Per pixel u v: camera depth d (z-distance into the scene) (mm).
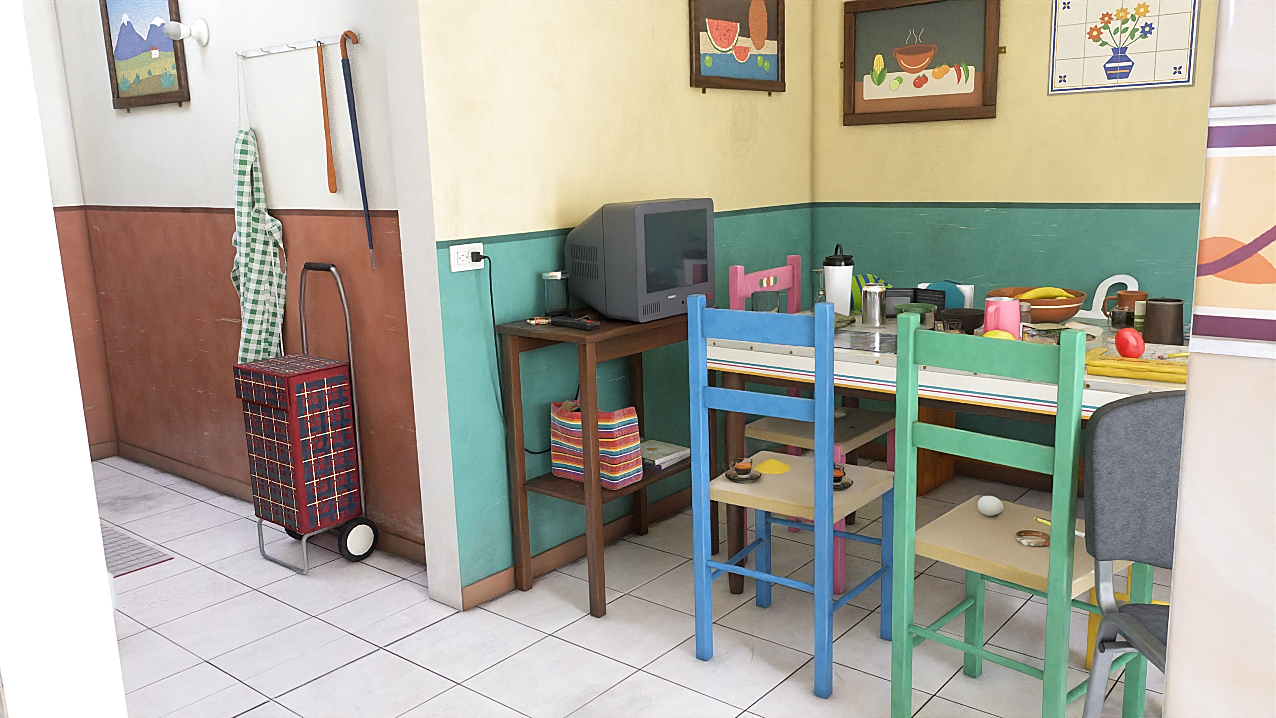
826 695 2334
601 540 2756
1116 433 1746
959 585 2923
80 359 4399
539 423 3019
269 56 3254
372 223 3060
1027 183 3558
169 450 4234
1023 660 2489
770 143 3833
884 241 3944
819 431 2218
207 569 3220
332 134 3111
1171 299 2469
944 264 3804
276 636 2743
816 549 2277
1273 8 326
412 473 3153
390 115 2914
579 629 2723
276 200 3377
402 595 2975
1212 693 374
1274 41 327
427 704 2372
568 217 3025
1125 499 1751
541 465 3044
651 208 2729
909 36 3726
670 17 3298
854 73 3886
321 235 3245
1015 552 2016
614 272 2761
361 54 2950
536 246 2934
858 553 3177
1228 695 371
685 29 3365
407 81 2608
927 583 2943
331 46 3036
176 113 3701
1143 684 2127
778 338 2250
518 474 2897
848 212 4022
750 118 3713
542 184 2927
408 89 2611
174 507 3825
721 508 3619
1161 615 1672
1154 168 3294
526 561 2960
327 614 2867
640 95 3222
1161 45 3215
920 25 3692
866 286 2808
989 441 1909
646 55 3225
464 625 2769
